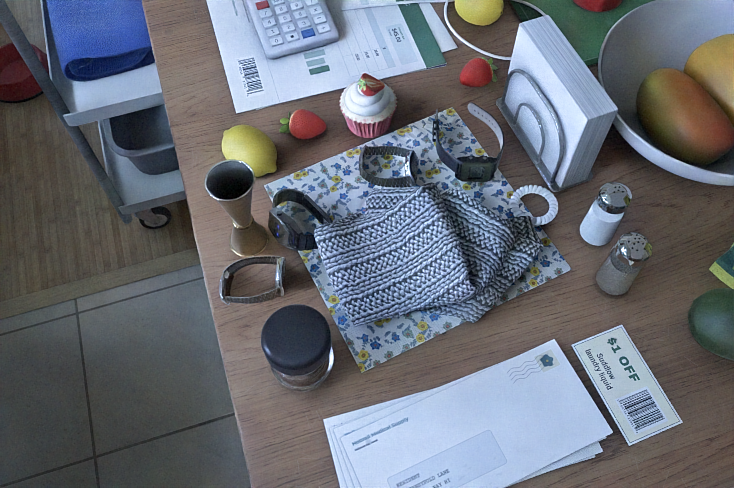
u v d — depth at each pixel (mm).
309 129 832
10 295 1593
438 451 667
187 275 1611
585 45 920
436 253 731
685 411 687
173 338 1535
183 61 926
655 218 796
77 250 1648
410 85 899
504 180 824
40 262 1634
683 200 807
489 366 713
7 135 1820
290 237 761
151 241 1657
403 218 754
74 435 1434
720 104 798
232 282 765
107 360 1513
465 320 737
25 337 1542
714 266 753
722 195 810
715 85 797
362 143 855
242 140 793
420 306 732
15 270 1625
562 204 807
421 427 678
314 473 664
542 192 806
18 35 1078
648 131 808
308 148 853
